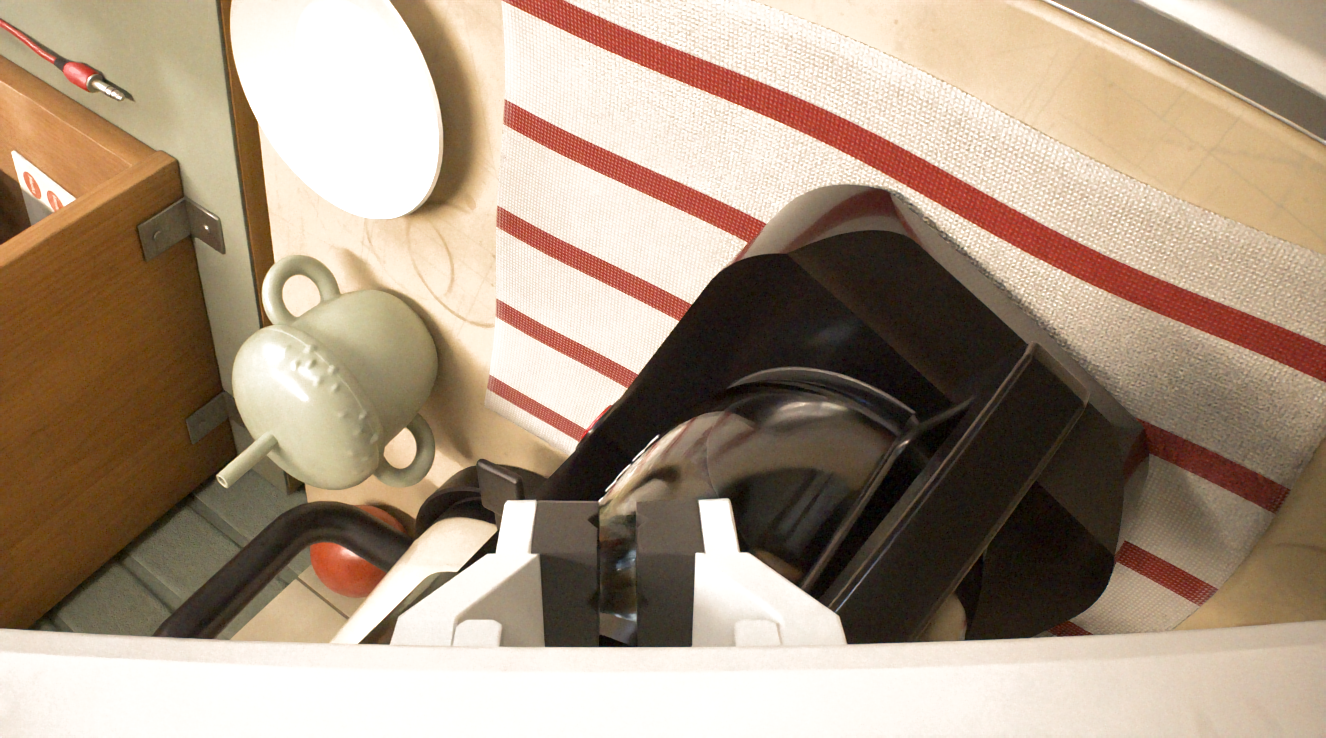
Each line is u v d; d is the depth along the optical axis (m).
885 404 0.289
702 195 0.351
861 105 0.292
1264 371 0.257
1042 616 0.297
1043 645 0.109
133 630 0.751
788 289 0.287
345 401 0.447
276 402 0.449
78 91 0.654
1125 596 0.334
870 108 0.291
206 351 0.747
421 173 0.415
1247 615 0.306
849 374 0.291
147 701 0.106
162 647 0.116
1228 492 0.285
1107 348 0.287
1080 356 0.295
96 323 0.636
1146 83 0.237
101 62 0.612
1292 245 0.233
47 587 0.724
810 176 0.319
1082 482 0.272
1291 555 0.283
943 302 0.281
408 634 0.128
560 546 0.148
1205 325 0.262
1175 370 0.276
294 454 0.464
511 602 0.142
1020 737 0.096
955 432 0.211
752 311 0.300
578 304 0.425
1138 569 0.324
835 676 0.106
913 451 0.253
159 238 0.639
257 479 0.852
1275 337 0.250
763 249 0.288
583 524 0.153
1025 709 0.099
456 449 0.558
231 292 0.683
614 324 0.419
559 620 0.151
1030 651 0.108
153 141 0.629
